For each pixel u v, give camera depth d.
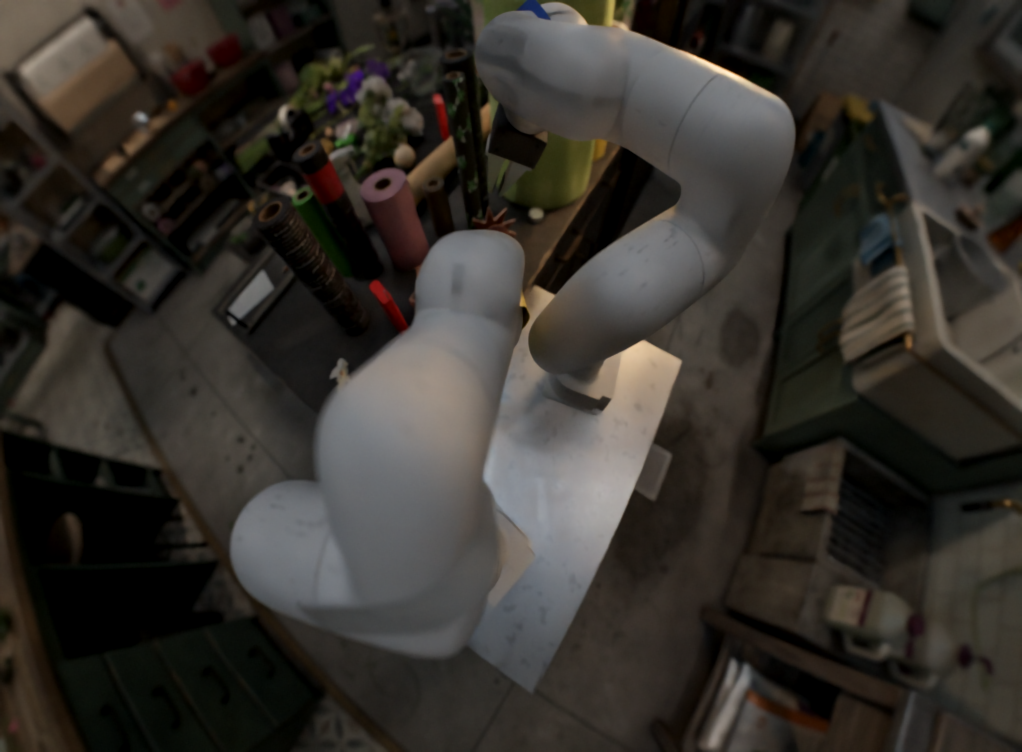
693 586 1.121
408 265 0.713
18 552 0.545
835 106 1.741
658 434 1.375
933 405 0.594
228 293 0.775
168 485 1.492
